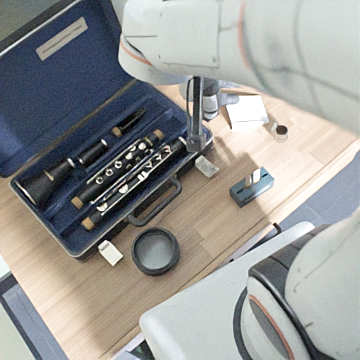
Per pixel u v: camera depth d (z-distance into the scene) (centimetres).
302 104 22.4
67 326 81.5
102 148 94.6
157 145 94.9
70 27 86.1
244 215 87.9
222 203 89.6
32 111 90.4
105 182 89.4
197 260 84.7
